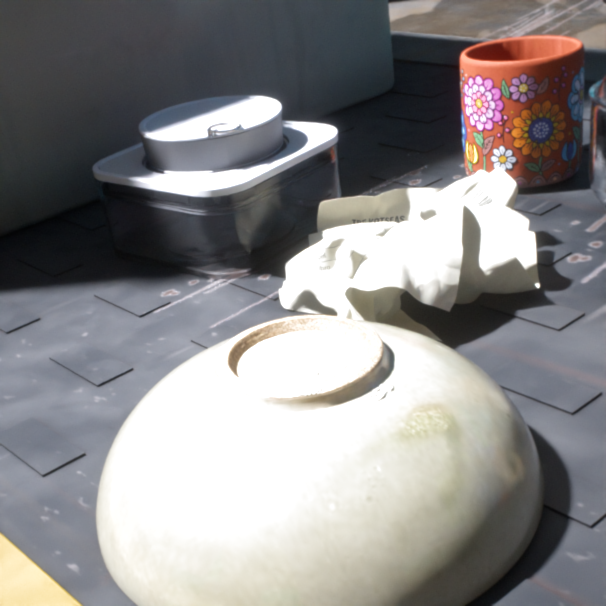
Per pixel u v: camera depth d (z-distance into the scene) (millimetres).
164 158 633
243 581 342
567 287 559
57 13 722
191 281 632
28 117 729
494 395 397
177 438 376
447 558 345
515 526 365
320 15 877
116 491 385
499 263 532
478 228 541
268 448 357
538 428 444
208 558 347
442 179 735
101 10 743
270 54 854
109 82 763
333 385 366
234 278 624
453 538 347
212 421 373
